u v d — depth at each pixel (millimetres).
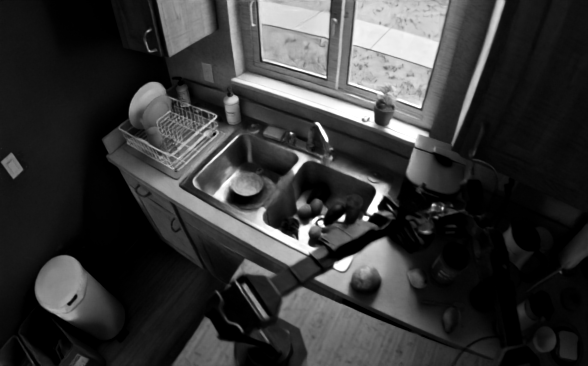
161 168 1408
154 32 1112
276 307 530
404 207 671
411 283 1025
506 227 1200
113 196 1767
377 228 666
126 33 1211
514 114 655
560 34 479
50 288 1256
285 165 1569
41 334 1401
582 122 555
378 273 1040
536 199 1098
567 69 512
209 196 1304
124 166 1420
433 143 1062
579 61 485
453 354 838
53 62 1125
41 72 1088
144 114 1402
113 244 1885
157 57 1682
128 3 1072
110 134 1431
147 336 1709
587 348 803
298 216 1453
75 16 1124
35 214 1286
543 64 541
